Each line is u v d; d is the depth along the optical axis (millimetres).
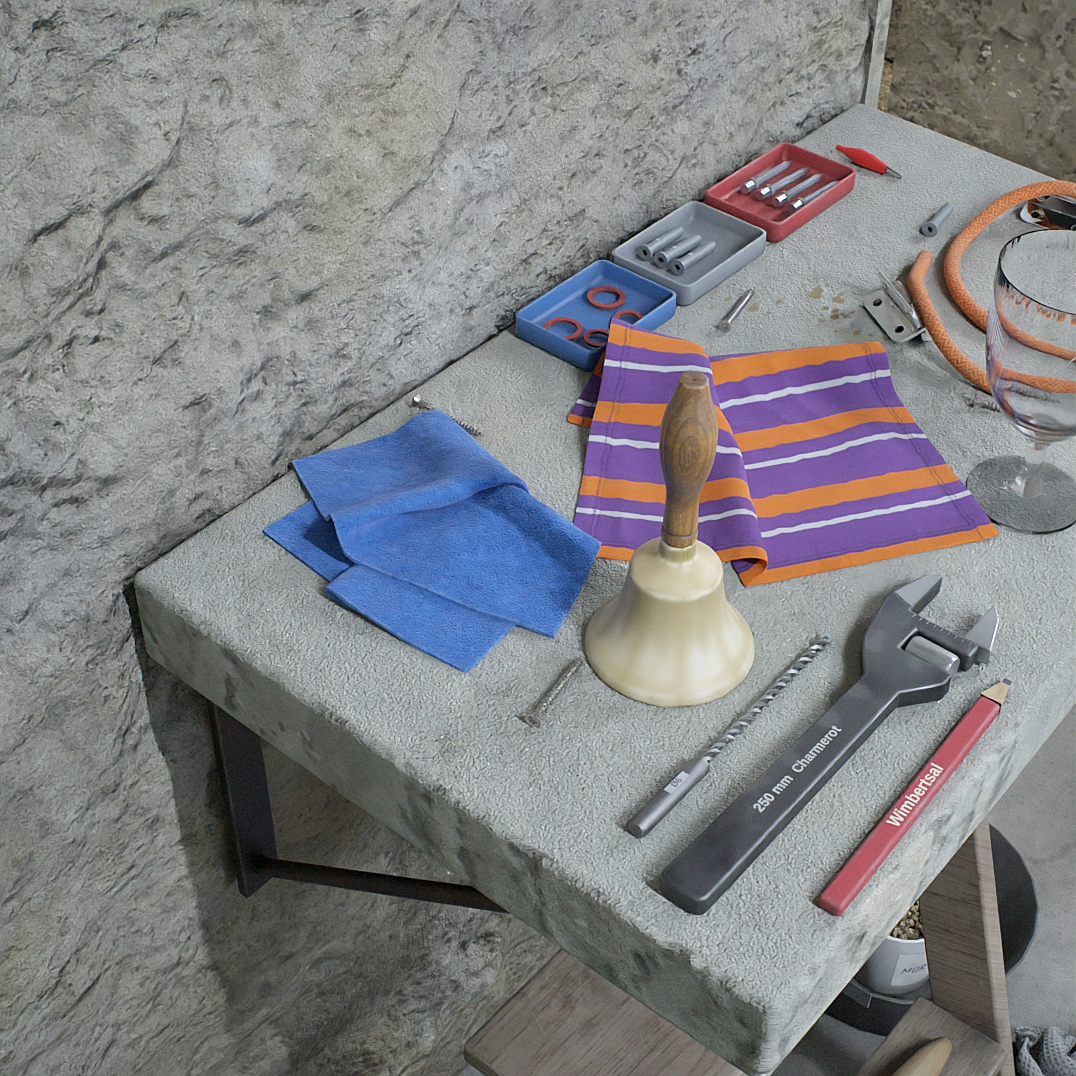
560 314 1059
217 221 830
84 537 851
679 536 795
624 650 823
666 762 792
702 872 729
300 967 1212
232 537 898
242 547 892
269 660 832
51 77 718
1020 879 1616
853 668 842
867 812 773
